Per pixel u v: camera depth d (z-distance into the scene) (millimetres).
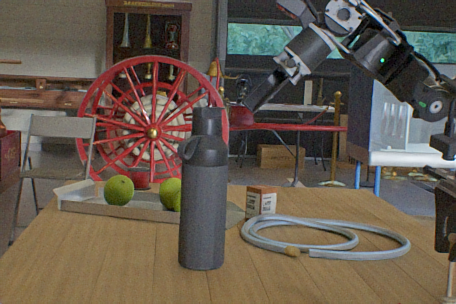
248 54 8958
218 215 1080
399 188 7267
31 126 4661
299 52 1039
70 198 1515
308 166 8618
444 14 9087
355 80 4575
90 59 8865
